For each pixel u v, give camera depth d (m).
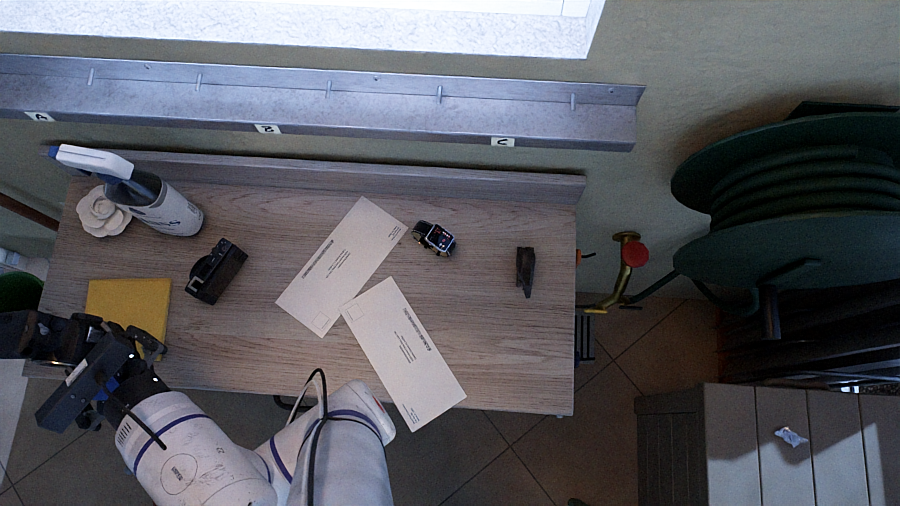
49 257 1.864
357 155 0.974
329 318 0.993
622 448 1.692
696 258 0.828
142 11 0.711
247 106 0.774
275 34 0.699
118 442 0.686
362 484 0.486
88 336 0.780
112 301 1.003
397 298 0.999
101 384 0.668
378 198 1.049
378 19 0.702
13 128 0.966
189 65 0.744
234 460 0.659
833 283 0.904
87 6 0.714
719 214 0.815
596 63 0.686
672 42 0.640
